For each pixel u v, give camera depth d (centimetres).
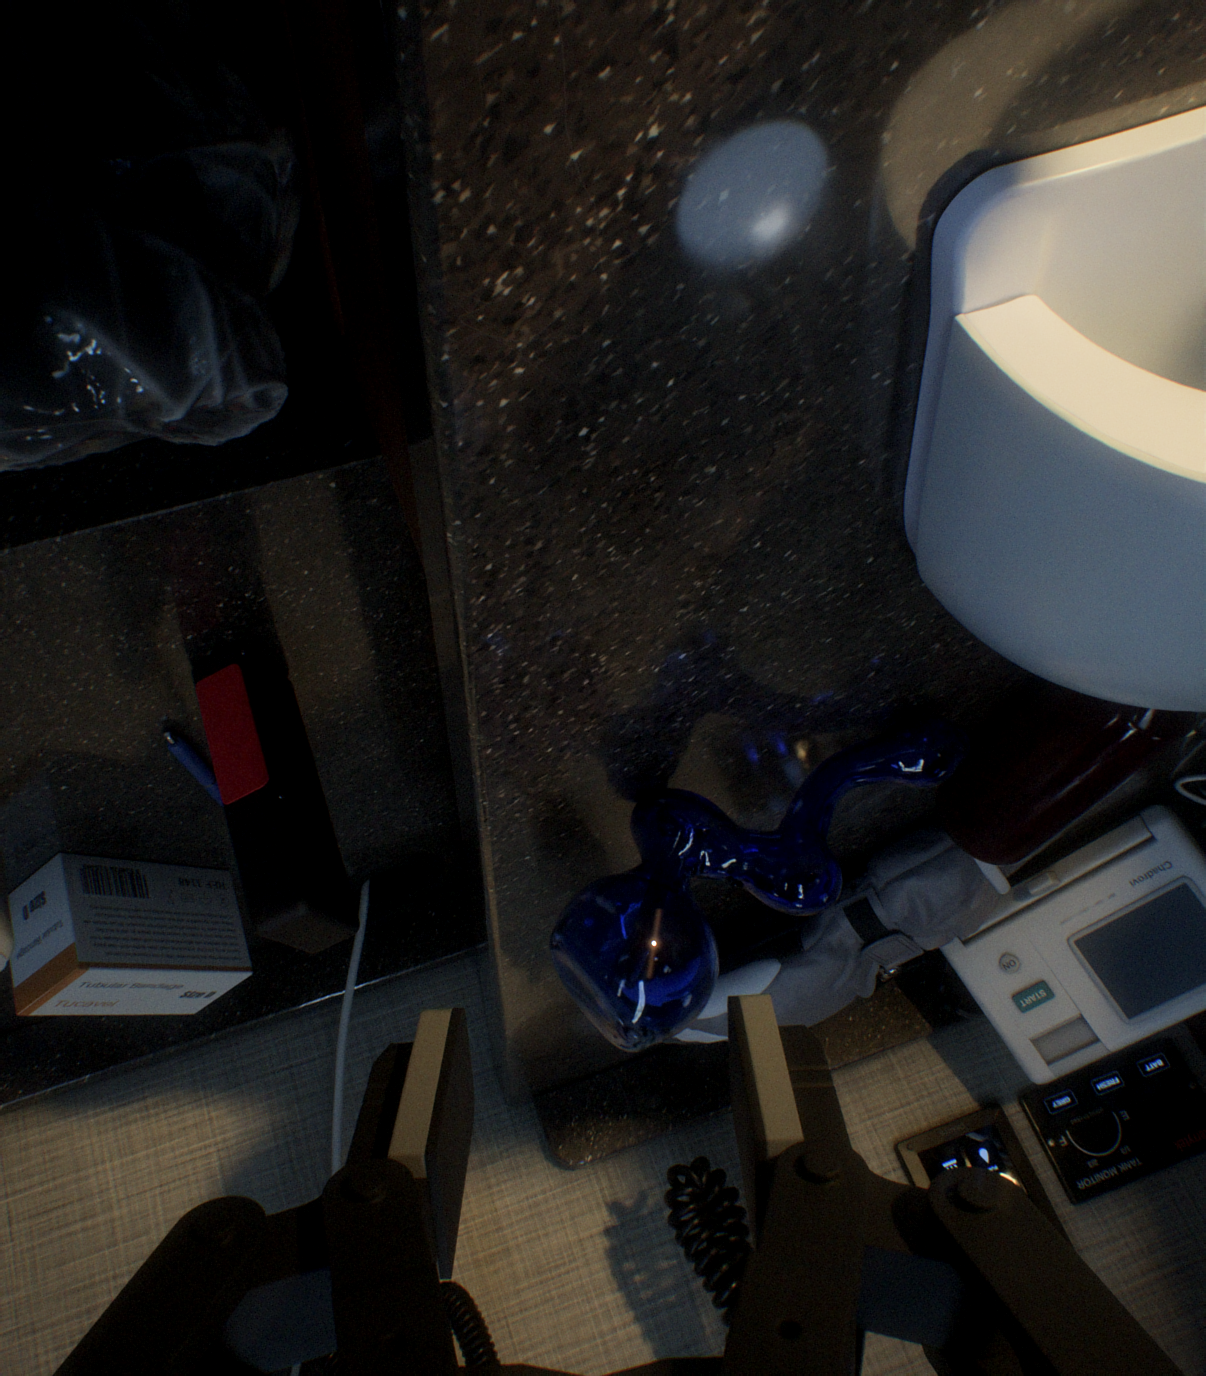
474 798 44.4
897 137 24.5
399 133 21.1
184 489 52.1
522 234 23.3
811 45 22.0
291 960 95.1
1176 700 35.0
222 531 53.9
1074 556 30.5
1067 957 82.3
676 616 37.7
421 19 19.1
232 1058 93.2
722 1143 91.2
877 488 35.5
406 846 89.0
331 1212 15.7
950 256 27.0
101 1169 89.0
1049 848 81.6
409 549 59.6
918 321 29.7
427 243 22.8
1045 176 26.0
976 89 24.2
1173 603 30.2
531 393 27.1
